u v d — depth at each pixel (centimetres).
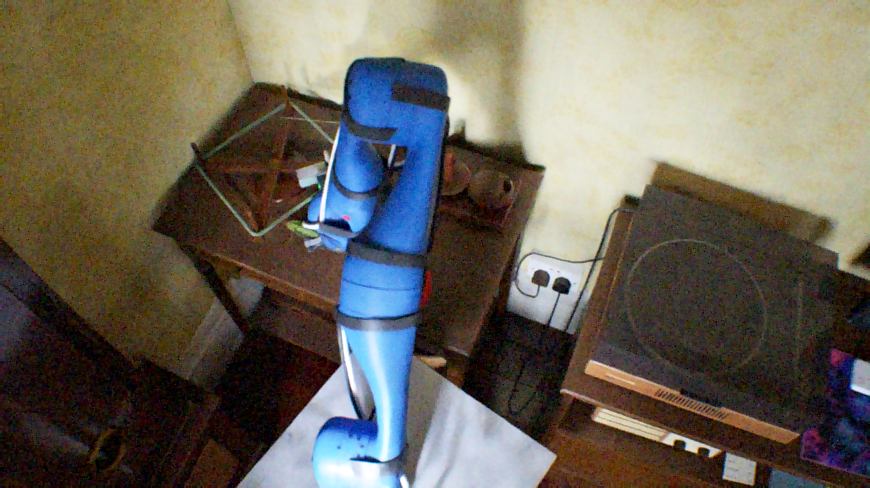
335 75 144.5
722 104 106.5
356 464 70.4
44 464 91.5
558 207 151.5
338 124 146.7
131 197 129.0
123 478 115.6
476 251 128.0
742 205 124.3
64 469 96.9
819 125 99.9
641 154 125.6
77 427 97.9
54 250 111.3
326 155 106.8
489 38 117.4
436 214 72.8
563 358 192.1
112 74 111.2
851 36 83.9
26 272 80.1
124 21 108.9
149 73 121.1
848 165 103.3
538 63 117.6
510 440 104.3
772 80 97.5
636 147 124.6
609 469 147.3
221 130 153.2
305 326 178.9
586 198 144.4
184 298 161.7
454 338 118.4
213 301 176.7
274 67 150.8
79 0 96.6
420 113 64.2
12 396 81.2
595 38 107.2
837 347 114.7
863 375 109.7
